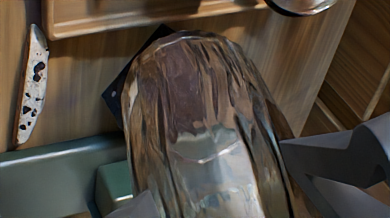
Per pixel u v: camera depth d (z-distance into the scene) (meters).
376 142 0.105
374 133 0.105
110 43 0.492
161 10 0.481
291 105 0.692
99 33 0.479
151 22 0.469
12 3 0.418
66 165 0.540
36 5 0.430
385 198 0.736
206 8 0.496
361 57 0.746
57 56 0.474
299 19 0.589
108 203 0.544
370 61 0.731
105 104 0.540
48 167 0.530
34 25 0.438
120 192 0.537
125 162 0.569
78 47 0.478
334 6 0.601
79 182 0.567
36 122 0.496
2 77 0.460
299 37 0.609
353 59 0.761
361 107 0.762
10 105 0.485
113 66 0.512
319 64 0.661
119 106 0.510
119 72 0.521
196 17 0.489
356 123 0.787
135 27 0.493
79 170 0.554
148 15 0.472
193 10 0.490
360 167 0.117
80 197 0.584
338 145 0.131
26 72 0.451
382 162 0.105
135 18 0.466
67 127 0.537
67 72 0.491
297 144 0.158
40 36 0.441
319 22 0.608
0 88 0.467
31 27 0.437
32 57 0.443
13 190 0.528
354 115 0.788
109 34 0.484
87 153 0.543
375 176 0.114
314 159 0.147
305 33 0.609
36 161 0.518
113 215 0.148
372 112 0.754
